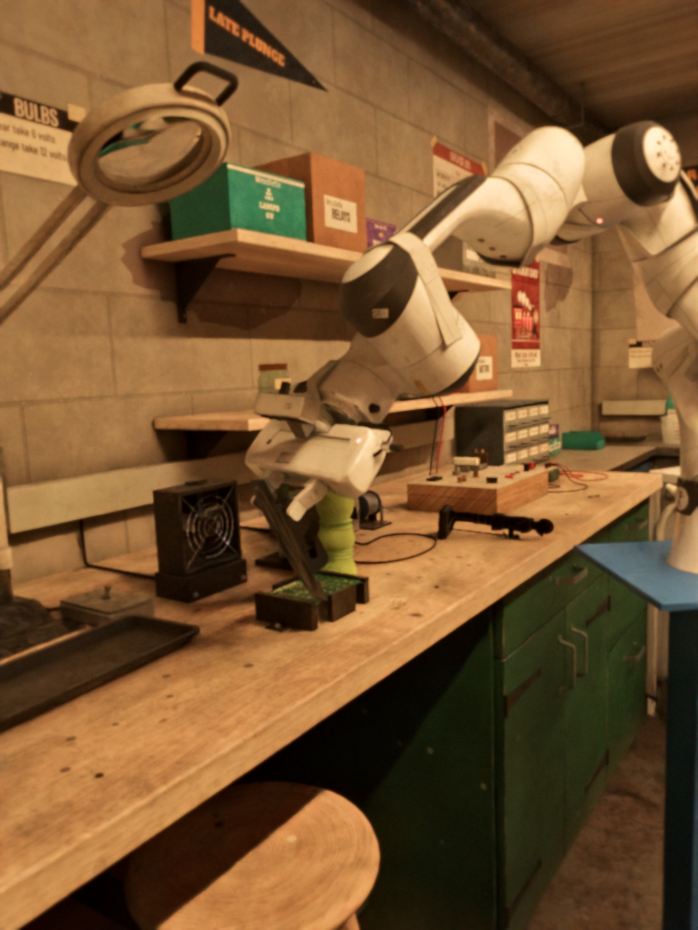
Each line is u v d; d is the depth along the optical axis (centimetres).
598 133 342.3
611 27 265.9
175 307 158.0
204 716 77.1
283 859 97.1
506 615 136.6
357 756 158.5
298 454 84.1
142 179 89.6
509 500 176.8
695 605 99.5
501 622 135.9
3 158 124.9
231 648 96.0
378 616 106.2
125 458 149.0
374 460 78.8
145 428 152.8
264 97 178.0
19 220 128.0
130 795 63.1
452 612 109.8
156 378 154.6
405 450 241.8
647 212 100.9
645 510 225.1
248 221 142.0
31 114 128.7
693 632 114.7
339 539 117.7
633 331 390.9
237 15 169.0
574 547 132.0
